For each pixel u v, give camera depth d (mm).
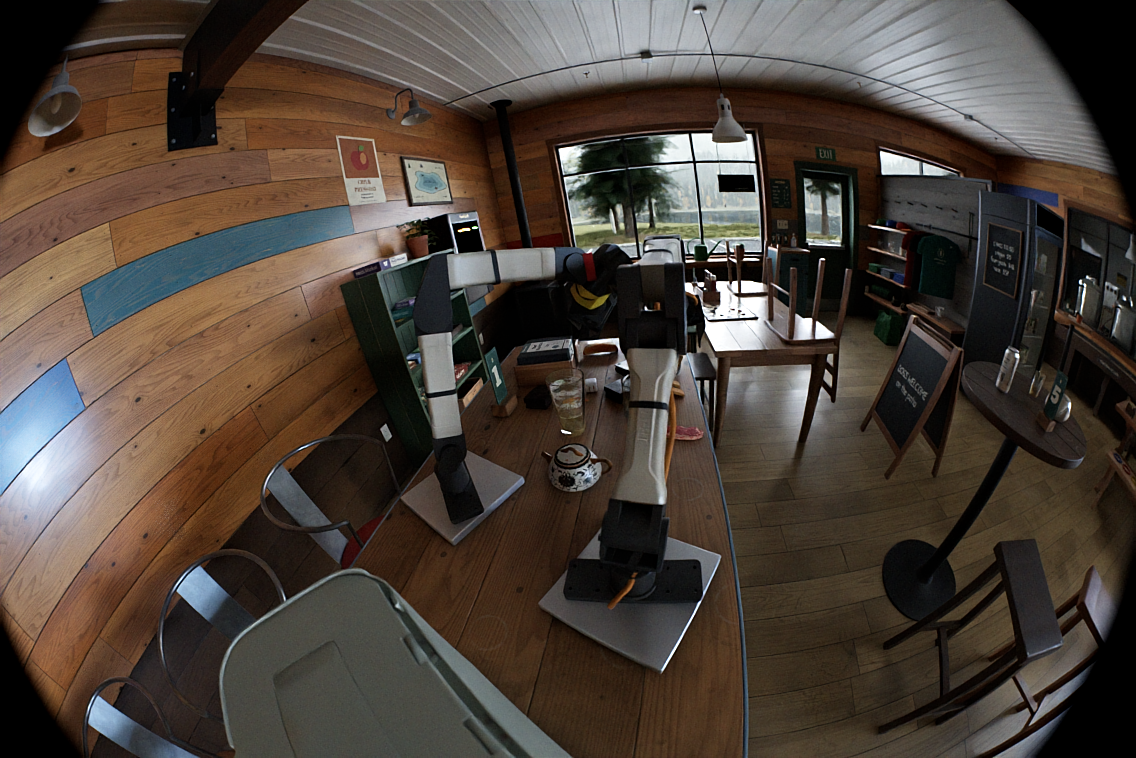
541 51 1994
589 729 274
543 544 556
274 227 1309
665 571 438
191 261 868
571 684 334
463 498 649
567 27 1625
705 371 2192
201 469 947
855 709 565
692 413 815
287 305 1469
